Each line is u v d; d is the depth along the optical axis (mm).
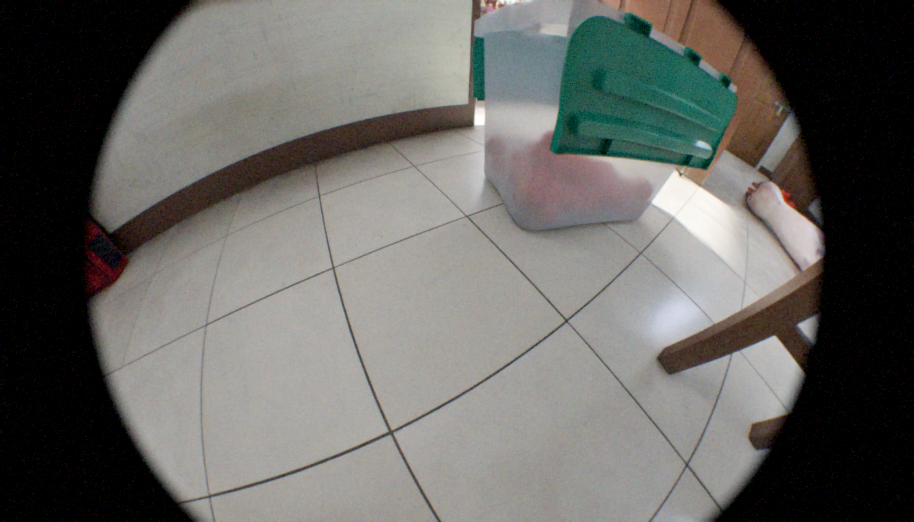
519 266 399
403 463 200
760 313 125
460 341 306
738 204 698
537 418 234
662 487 149
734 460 136
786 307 98
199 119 392
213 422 188
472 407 247
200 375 227
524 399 251
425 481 187
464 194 551
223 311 311
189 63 281
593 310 336
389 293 357
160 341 246
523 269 394
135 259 388
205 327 285
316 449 198
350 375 267
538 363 283
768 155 1472
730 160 1529
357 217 489
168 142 361
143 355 217
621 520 135
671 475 156
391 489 178
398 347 298
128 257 393
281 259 401
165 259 392
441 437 222
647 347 285
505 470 195
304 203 536
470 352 295
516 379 269
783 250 471
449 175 618
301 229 464
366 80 617
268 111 513
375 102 688
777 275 376
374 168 656
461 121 918
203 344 263
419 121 826
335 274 382
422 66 670
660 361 263
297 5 348
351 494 169
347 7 419
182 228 487
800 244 370
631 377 257
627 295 354
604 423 221
